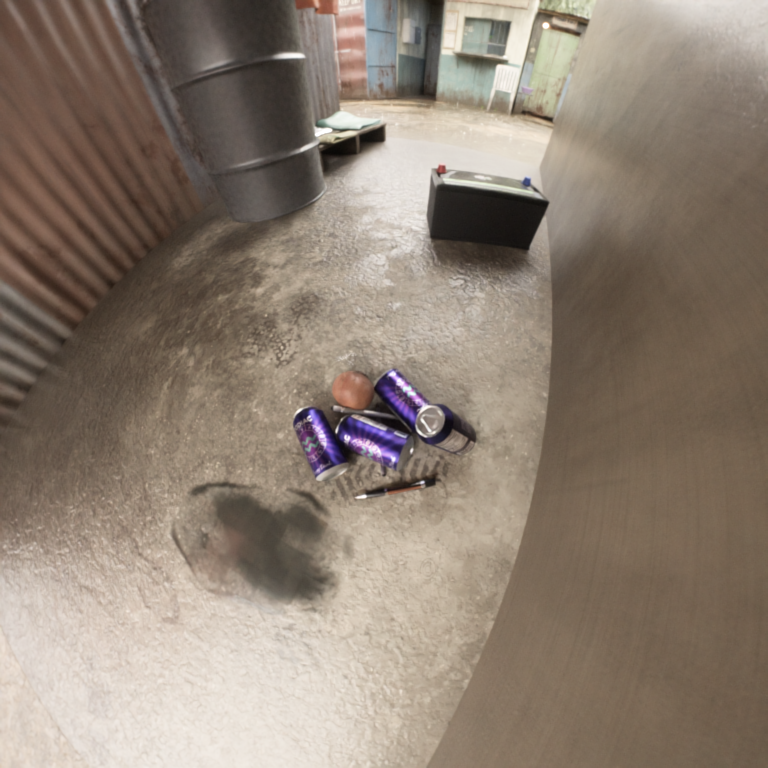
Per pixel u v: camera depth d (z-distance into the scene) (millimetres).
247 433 423
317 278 613
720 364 119
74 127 300
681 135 152
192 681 208
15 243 302
